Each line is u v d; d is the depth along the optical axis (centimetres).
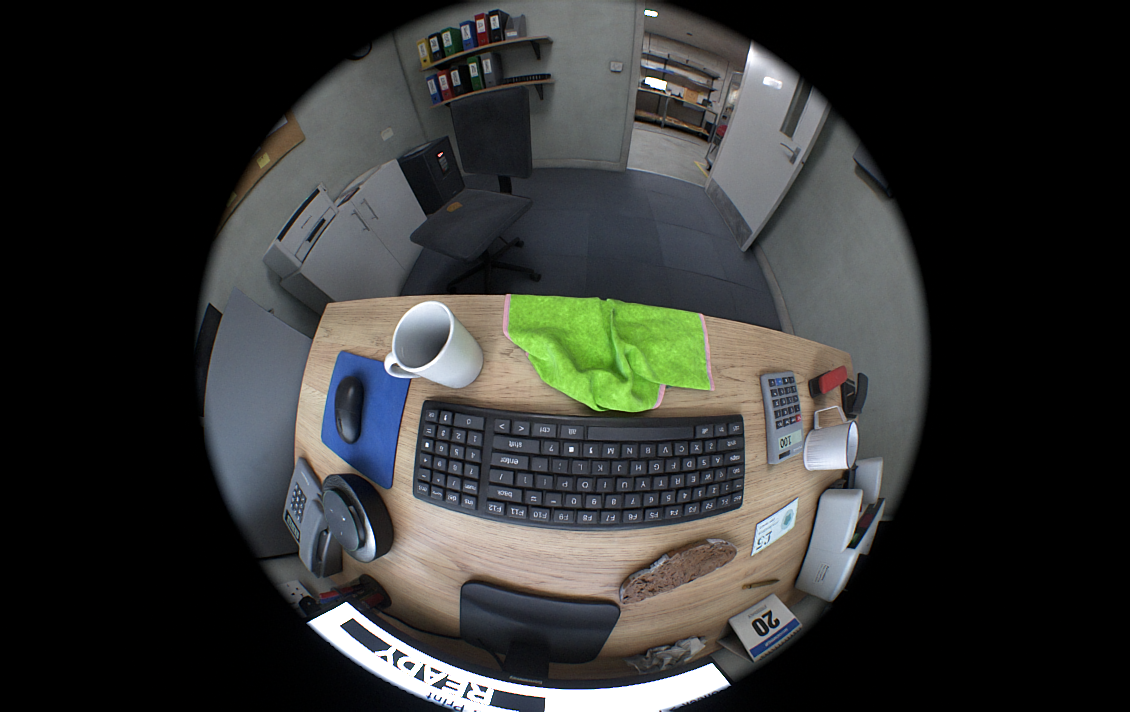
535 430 23.6
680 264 124.5
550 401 26.6
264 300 36.5
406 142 101.8
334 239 57.6
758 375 26.6
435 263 130.5
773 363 27.1
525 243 131.9
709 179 151.5
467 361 23.6
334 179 57.0
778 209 89.2
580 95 94.7
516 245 128.3
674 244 130.9
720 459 21.2
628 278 120.4
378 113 52.2
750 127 60.6
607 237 132.3
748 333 29.0
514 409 26.3
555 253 127.9
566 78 78.2
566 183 158.7
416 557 18.7
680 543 19.5
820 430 19.2
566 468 21.9
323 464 22.3
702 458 21.5
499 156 66.1
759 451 22.7
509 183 86.1
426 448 22.6
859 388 17.2
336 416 22.0
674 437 22.7
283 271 40.8
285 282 45.7
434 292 121.8
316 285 54.5
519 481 21.4
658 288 118.0
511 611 15.2
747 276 123.0
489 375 27.8
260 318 14.4
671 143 223.6
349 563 15.1
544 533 21.1
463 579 18.1
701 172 183.7
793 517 16.8
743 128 68.3
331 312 33.6
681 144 227.8
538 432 23.5
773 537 16.4
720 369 27.2
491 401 26.7
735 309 113.3
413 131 100.7
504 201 81.3
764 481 20.9
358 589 10.0
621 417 24.6
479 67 52.2
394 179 80.9
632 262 124.6
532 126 127.8
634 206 145.7
